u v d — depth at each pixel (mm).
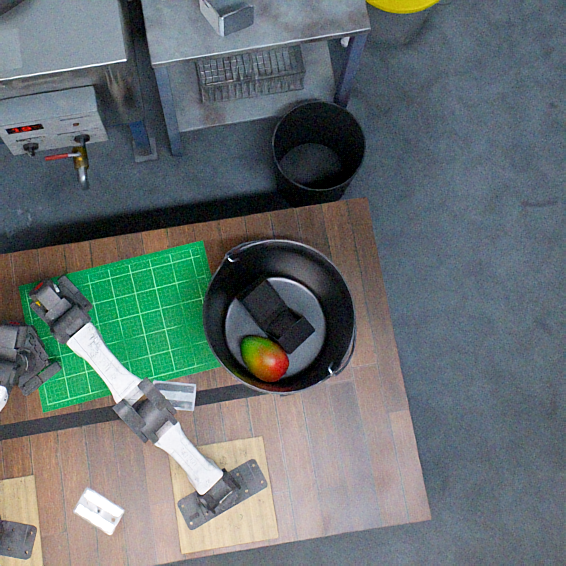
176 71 3461
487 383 3423
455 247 3528
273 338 2631
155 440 2355
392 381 2685
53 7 2786
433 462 3367
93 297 2741
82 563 2592
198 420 2667
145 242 2777
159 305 2734
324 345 2700
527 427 3389
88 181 3258
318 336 2709
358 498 2619
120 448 2654
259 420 2665
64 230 3558
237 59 3464
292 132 3463
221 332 2693
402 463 2637
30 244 3548
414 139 3619
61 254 2772
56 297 2452
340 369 2466
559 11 3723
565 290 3491
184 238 2778
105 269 2758
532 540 3311
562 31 3705
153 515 2615
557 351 3445
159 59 2786
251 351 2613
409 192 3575
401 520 2606
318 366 2645
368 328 2717
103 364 2348
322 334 2710
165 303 2735
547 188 3573
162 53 2790
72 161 3615
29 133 2943
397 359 2697
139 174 3601
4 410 2680
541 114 3635
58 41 2763
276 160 3233
